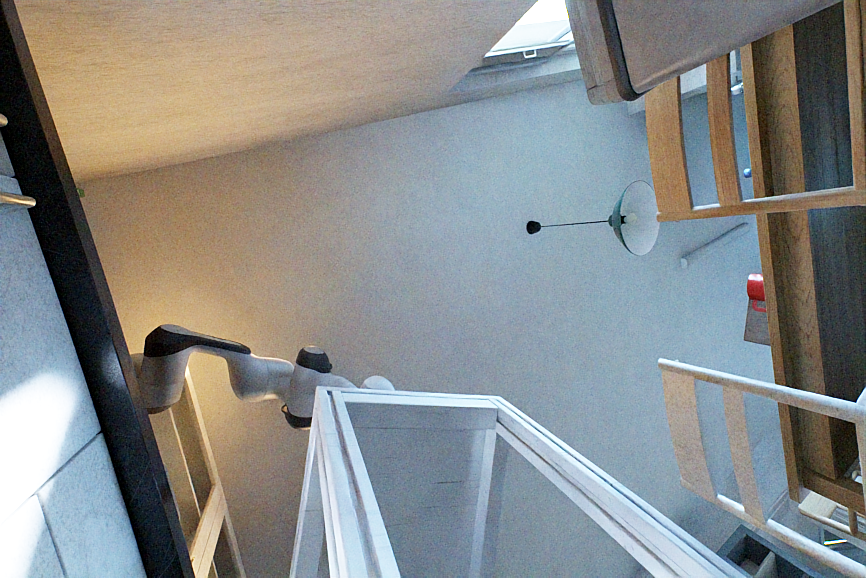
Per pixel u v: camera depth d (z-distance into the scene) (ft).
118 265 5.898
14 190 1.666
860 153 2.342
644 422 11.391
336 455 1.319
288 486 7.008
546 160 9.566
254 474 6.759
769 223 3.611
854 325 4.418
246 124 5.411
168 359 2.981
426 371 8.196
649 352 11.445
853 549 15.545
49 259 1.761
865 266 4.521
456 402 2.196
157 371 2.950
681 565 1.190
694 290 12.390
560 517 9.963
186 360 3.125
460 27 4.526
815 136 3.957
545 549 9.753
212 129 5.192
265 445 6.828
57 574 1.401
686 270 12.188
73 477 1.586
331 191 7.266
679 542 1.228
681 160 3.185
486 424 2.230
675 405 3.500
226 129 5.356
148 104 3.984
